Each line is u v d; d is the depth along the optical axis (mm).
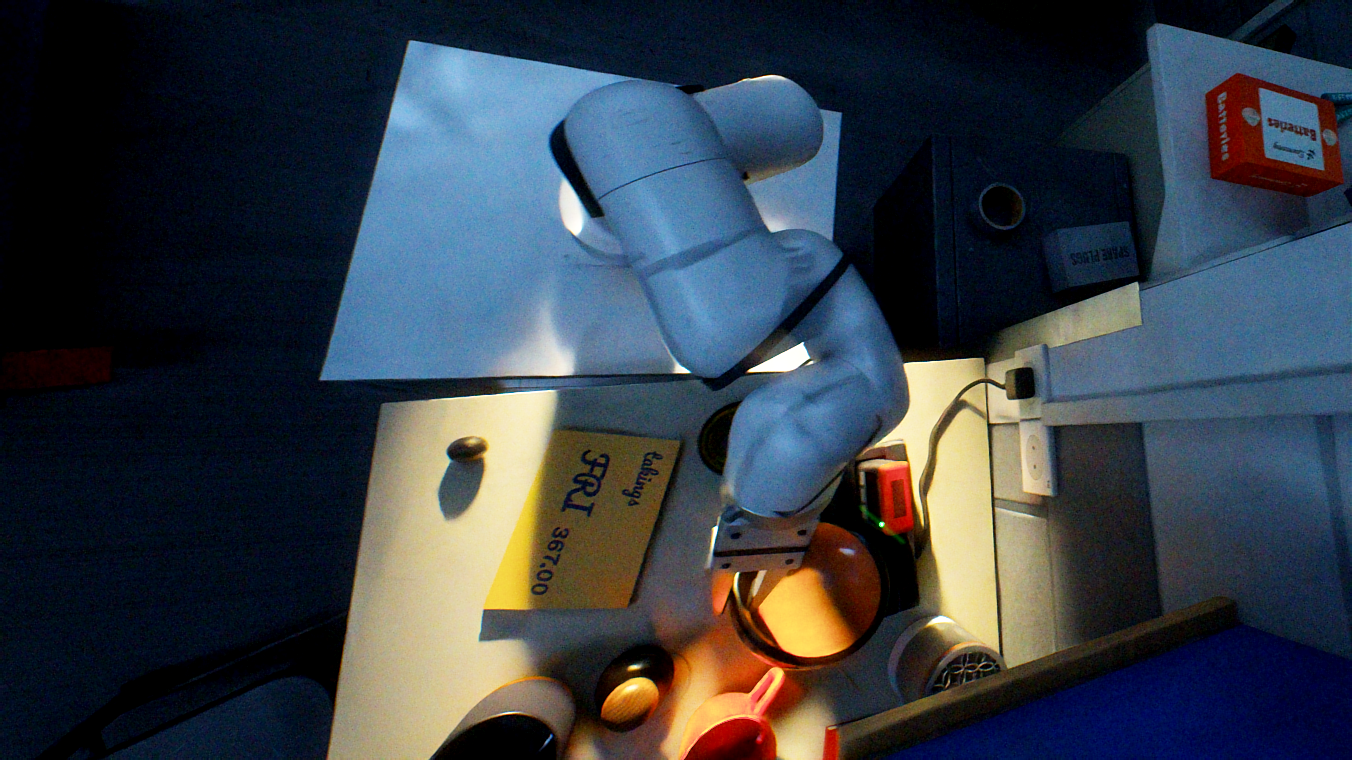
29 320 966
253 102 1137
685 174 428
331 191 1160
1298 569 459
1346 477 427
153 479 988
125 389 995
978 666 708
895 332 1411
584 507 682
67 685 909
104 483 965
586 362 798
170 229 1055
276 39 1171
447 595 624
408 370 718
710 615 721
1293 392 446
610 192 417
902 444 813
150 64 1087
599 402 716
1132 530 630
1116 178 1452
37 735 889
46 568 923
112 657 933
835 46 1699
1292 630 461
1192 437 561
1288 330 474
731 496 466
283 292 1102
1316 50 1655
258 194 1114
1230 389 498
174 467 1001
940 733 373
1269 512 484
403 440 634
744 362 435
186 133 1089
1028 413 812
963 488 893
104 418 979
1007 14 1926
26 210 905
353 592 595
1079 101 2064
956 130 1819
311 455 1074
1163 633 465
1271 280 490
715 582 556
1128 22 2256
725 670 716
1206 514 542
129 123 1060
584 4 1431
